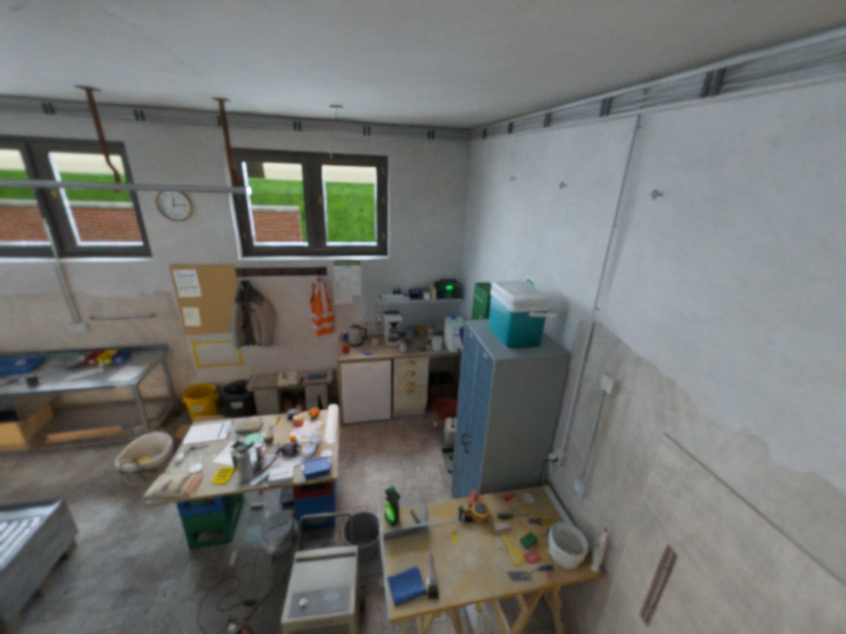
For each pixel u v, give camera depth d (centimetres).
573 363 223.9
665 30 105.2
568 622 241.8
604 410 193.3
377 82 185.1
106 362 368.0
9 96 303.2
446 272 439.1
